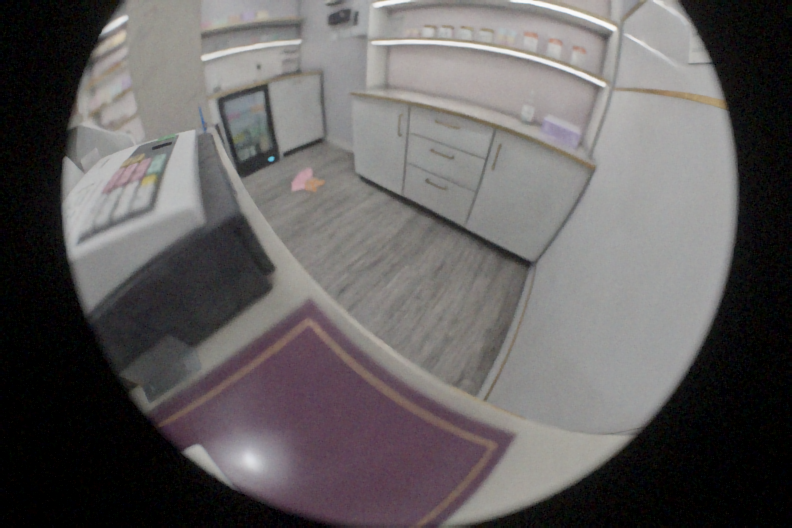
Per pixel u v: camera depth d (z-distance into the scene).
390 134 1.242
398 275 1.016
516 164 0.837
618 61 0.381
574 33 0.550
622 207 0.318
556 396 0.182
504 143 0.833
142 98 0.282
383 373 0.107
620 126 0.398
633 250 0.220
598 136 0.608
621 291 0.206
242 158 1.652
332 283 0.940
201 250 0.096
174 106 0.451
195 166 0.149
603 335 0.188
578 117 0.766
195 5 0.262
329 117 2.157
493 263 1.089
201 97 0.554
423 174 1.225
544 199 0.808
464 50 1.000
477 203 1.072
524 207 0.896
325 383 0.094
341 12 1.292
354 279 0.975
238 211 0.122
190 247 0.088
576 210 0.676
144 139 0.828
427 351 0.690
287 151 2.044
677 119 0.108
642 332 0.097
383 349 0.140
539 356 0.364
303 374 0.096
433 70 1.193
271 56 1.716
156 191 0.082
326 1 1.239
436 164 1.132
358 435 0.064
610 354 0.137
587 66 0.599
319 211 1.375
